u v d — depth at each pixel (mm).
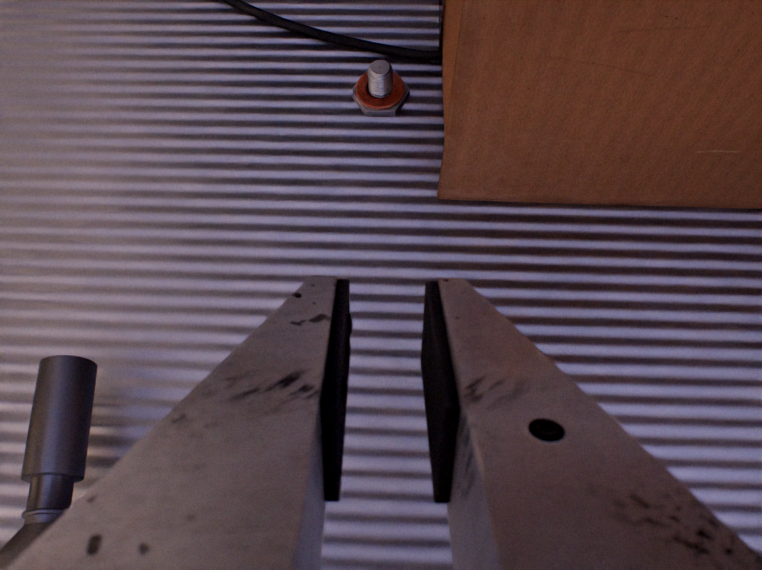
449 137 242
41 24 334
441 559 230
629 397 251
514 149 248
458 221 283
